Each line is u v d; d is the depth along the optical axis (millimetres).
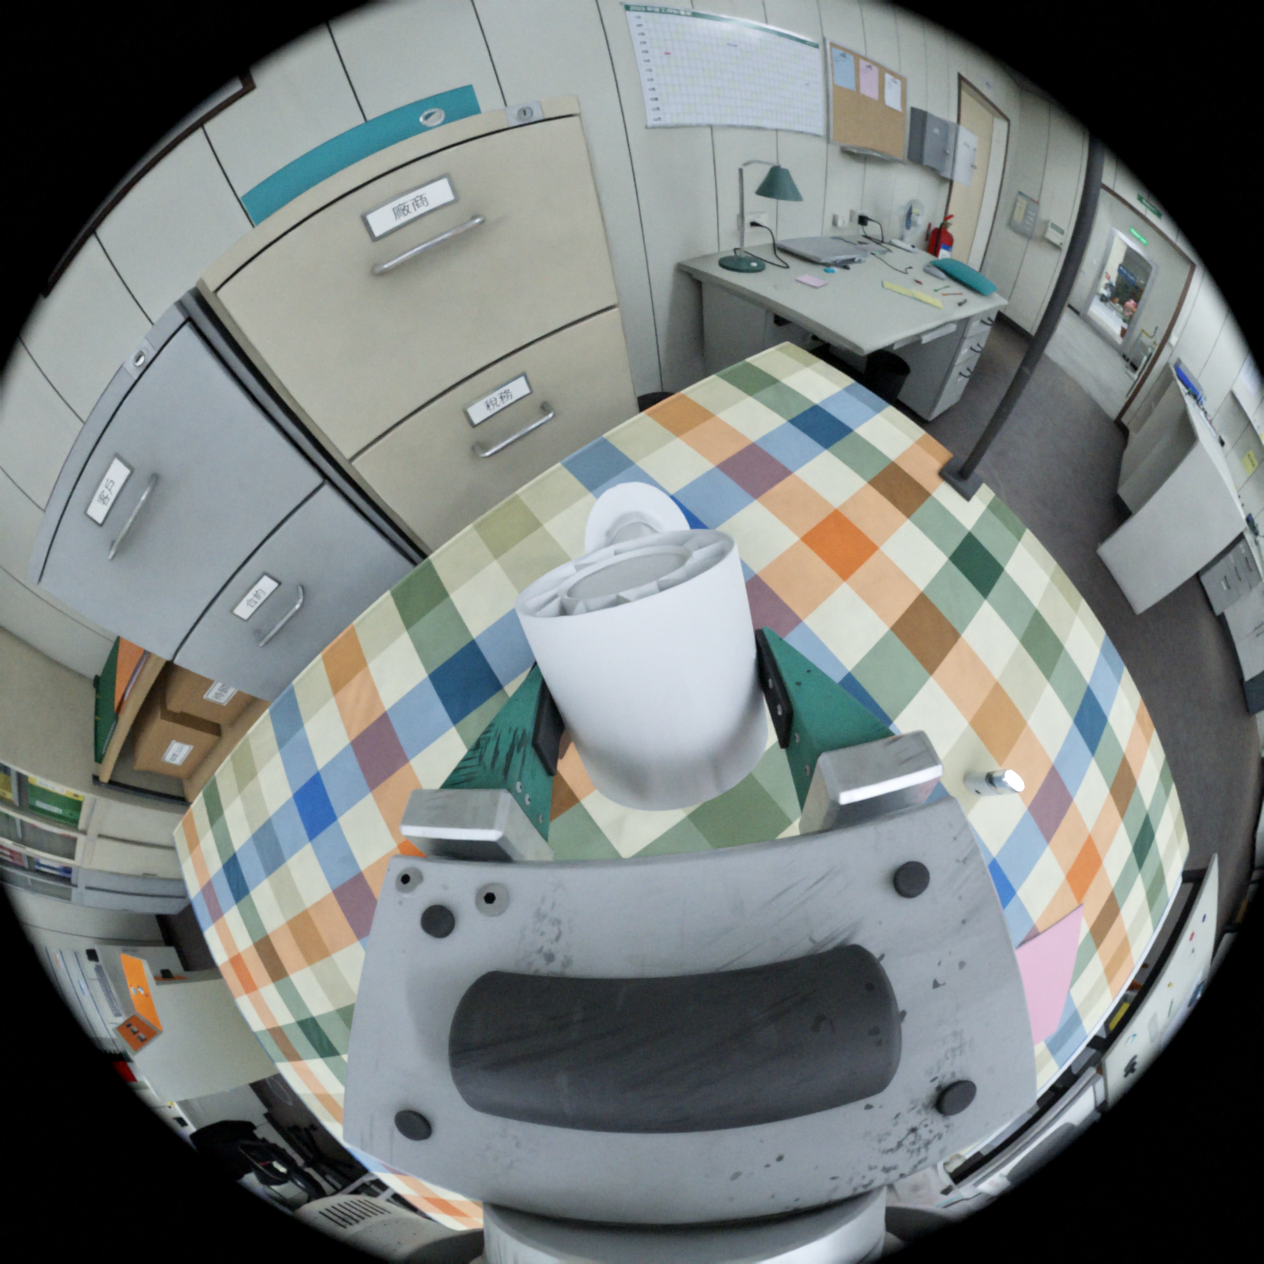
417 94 221
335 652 484
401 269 288
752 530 464
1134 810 232
